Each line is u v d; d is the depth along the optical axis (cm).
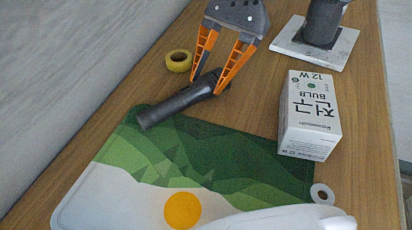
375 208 29.2
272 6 61.8
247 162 33.6
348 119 37.9
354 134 36.1
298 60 47.6
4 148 28.9
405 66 83.0
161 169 33.5
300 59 47.8
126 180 32.7
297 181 31.5
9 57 26.7
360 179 31.6
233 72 37.2
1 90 26.8
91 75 39.0
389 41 79.2
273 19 57.8
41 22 29.0
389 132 36.0
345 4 42.1
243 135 36.5
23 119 30.1
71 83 35.6
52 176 33.9
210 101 41.7
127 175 33.2
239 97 42.0
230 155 34.4
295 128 29.4
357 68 45.3
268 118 38.7
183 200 30.6
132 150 35.7
